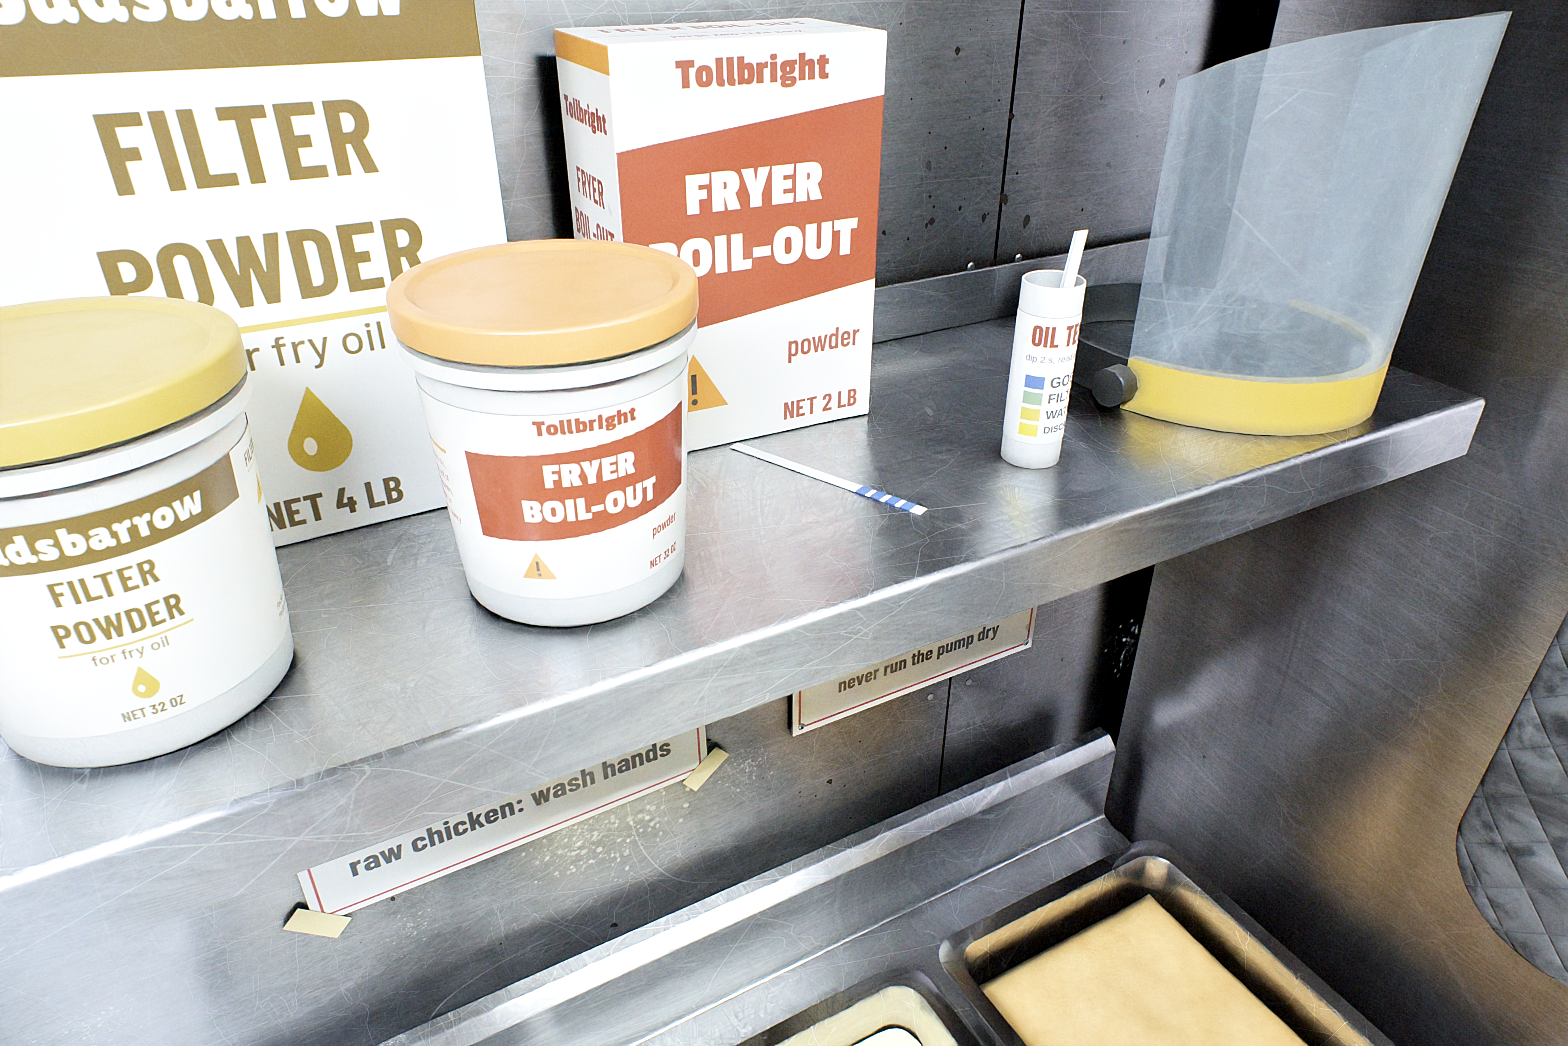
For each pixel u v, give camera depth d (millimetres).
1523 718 678
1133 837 1113
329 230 446
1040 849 1058
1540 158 633
